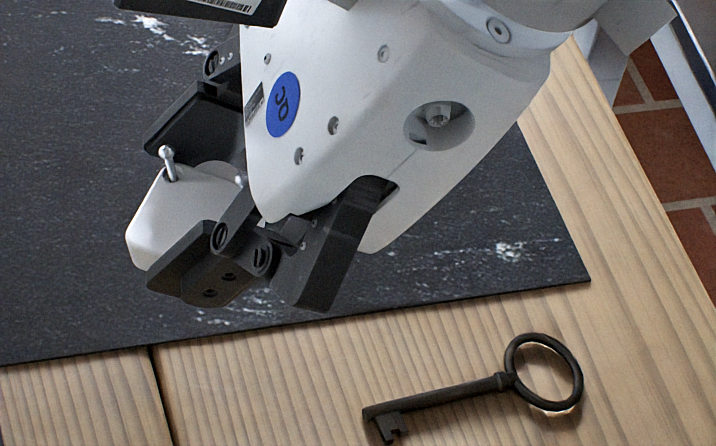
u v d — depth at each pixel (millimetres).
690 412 699
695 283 744
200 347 687
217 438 661
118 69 779
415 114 536
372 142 527
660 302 734
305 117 543
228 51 618
